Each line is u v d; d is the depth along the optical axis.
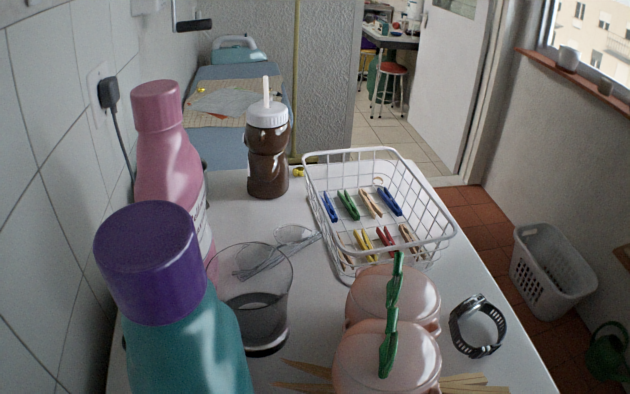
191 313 0.182
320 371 0.340
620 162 1.256
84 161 0.405
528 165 1.942
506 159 2.151
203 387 0.176
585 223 1.508
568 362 1.302
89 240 0.406
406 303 0.342
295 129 1.885
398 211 0.589
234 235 0.544
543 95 1.736
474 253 0.537
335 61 1.782
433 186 2.411
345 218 0.586
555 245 1.689
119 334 0.380
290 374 0.369
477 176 2.435
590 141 1.437
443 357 0.391
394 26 3.095
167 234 0.168
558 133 1.662
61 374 0.269
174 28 0.635
